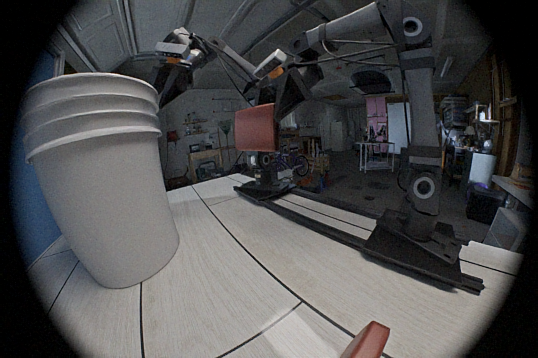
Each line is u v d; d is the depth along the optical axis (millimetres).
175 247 288
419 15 87
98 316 92
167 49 209
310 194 516
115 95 136
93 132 116
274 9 965
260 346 112
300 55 301
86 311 87
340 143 7303
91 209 127
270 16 1072
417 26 98
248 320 149
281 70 274
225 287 206
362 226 328
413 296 124
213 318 148
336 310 149
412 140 180
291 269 241
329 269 226
